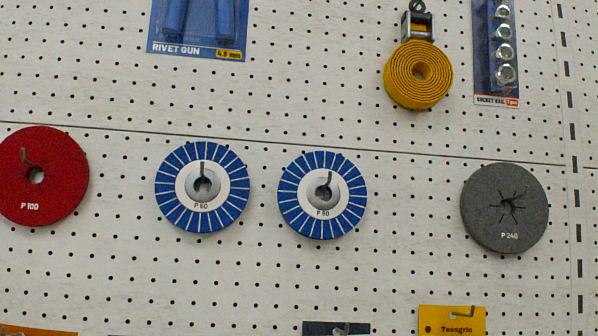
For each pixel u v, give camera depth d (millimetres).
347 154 680
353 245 655
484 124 717
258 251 637
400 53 683
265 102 679
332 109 690
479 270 672
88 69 654
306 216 632
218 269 626
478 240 665
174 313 608
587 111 747
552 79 749
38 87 640
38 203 595
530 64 748
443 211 682
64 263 602
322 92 693
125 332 596
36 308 586
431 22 700
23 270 593
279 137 671
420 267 662
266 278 631
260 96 679
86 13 670
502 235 665
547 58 755
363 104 698
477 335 646
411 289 654
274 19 705
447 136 705
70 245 607
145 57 668
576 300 681
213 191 620
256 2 707
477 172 681
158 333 601
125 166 636
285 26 706
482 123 717
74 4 670
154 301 608
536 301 674
